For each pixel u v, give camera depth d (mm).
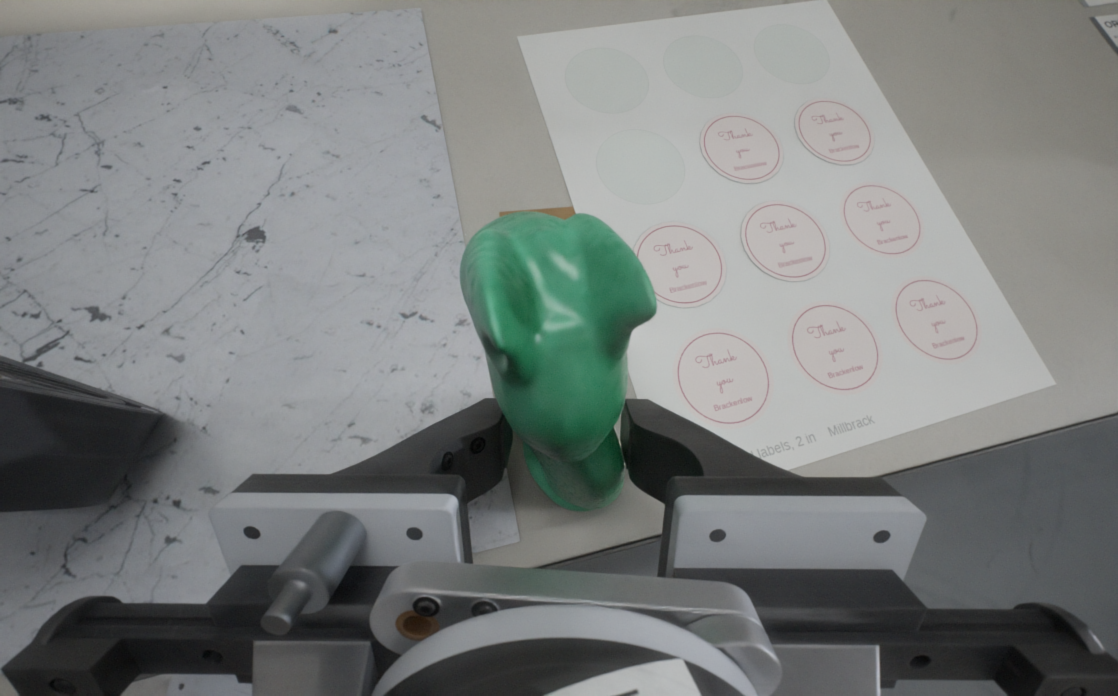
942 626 72
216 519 73
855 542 74
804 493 76
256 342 185
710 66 256
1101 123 273
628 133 236
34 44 218
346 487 77
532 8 258
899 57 274
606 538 176
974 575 1073
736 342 206
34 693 67
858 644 69
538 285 62
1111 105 279
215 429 173
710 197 229
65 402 122
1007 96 272
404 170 216
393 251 203
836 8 282
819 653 68
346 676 64
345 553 67
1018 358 217
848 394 203
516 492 178
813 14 278
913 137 255
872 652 68
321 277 196
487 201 216
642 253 215
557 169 226
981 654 69
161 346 181
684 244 219
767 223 227
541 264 62
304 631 70
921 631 71
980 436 204
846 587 72
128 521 161
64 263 187
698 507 72
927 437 201
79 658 66
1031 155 259
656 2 269
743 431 194
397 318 193
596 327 61
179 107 215
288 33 234
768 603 69
